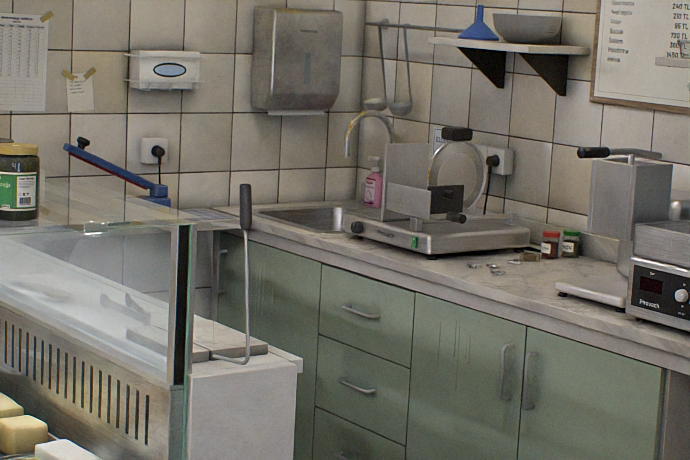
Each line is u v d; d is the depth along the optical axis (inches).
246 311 107.91
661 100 162.47
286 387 113.12
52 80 180.26
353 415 173.40
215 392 109.34
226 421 110.34
